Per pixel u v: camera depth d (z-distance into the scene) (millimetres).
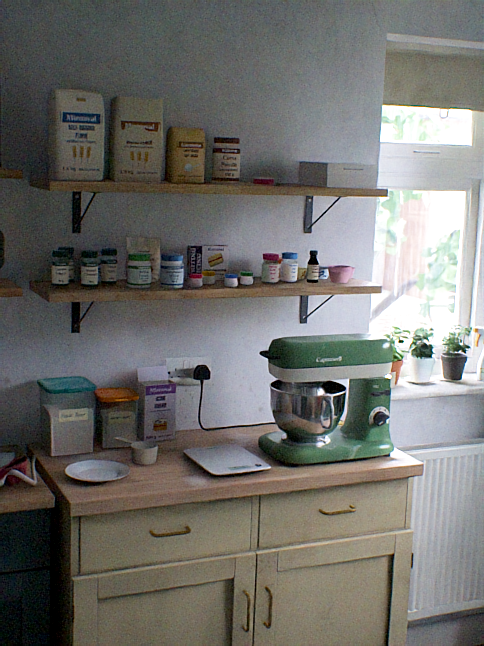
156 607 2510
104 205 2769
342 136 3034
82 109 2530
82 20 2656
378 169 3106
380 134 3087
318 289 2818
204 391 2994
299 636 2705
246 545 2598
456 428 3409
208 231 2909
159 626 2523
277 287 2775
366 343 2746
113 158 2601
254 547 2611
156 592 2503
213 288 2707
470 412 3421
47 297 2523
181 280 2687
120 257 2814
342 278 2916
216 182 2730
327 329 3131
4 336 2719
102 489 2446
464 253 3520
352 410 2851
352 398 2849
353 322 3166
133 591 2467
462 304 3550
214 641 2598
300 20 2912
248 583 2600
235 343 3009
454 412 3393
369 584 2771
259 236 2979
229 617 2604
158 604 2511
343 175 2826
